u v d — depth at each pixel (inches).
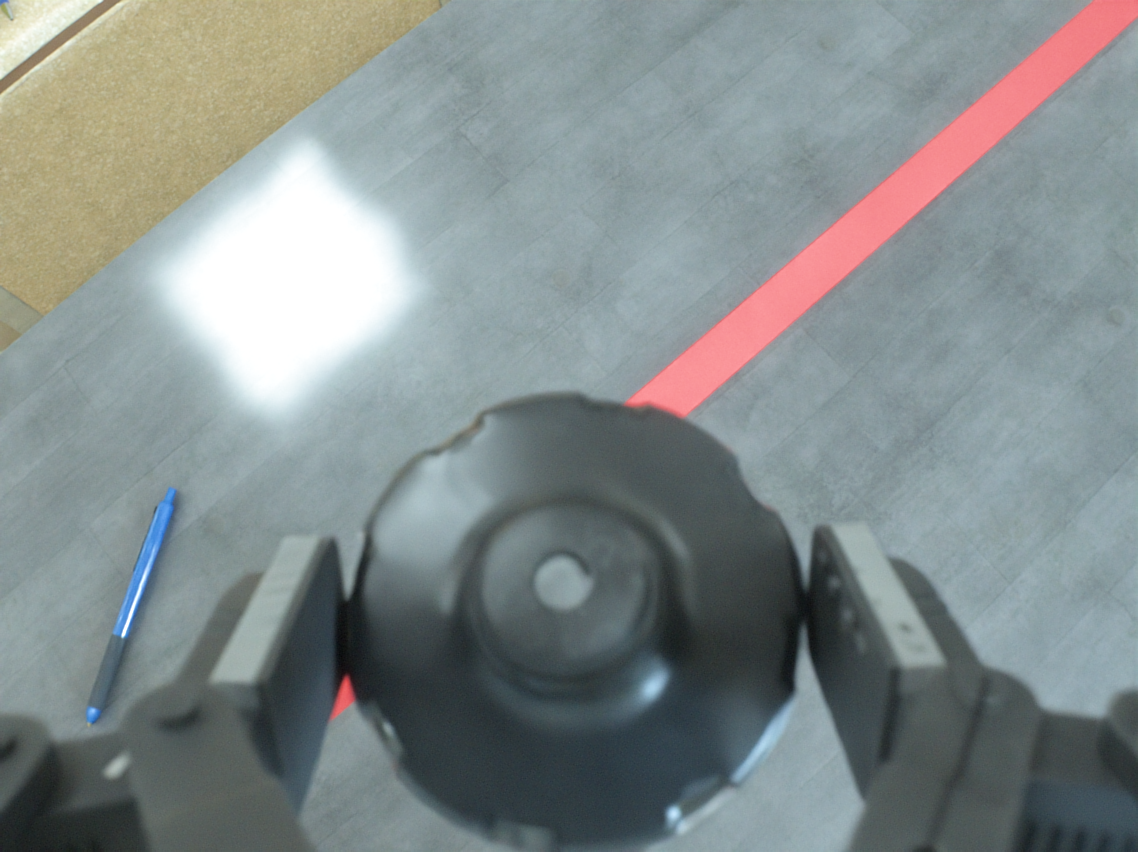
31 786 3.59
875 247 23.10
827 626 5.31
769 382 22.37
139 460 22.54
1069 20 24.57
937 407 22.05
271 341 23.15
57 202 36.38
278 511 22.09
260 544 21.92
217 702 4.02
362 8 40.26
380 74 24.91
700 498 5.50
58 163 34.94
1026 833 3.85
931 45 24.49
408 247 23.61
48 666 21.39
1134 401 21.88
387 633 5.36
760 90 24.32
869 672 4.52
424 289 23.31
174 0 33.05
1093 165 23.46
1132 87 24.00
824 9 24.89
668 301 22.97
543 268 23.32
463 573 5.30
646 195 23.69
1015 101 23.98
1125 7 24.63
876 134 23.88
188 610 21.60
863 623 4.62
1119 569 20.92
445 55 24.97
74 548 22.07
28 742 3.75
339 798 20.44
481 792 5.08
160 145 38.12
